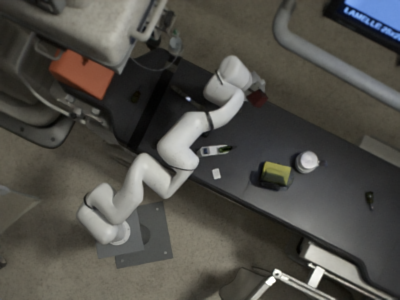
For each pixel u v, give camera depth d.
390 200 1.498
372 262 1.502
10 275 2.386
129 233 1.511
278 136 1.494
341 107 2.368
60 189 2.377
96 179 2.376
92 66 1.434
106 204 1.149
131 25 0.783
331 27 2.360
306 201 1.498
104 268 2.385
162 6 0.784
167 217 2.380
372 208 1.484
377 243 1.500
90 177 2.376
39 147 2.373
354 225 1.499
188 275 2.386
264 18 2.359
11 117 2.364
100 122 1.596
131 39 0.819
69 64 1.399
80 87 1.438
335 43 2.361
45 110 2.278
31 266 2.385
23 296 2.389
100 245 1.522
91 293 2.388
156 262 2.384
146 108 1.491
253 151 1.495
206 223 2.380
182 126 1.042
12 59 1.719
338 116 2.369
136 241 1.522
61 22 0.752
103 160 2.374
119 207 1.135
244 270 2.196
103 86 1.465
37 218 2.380
